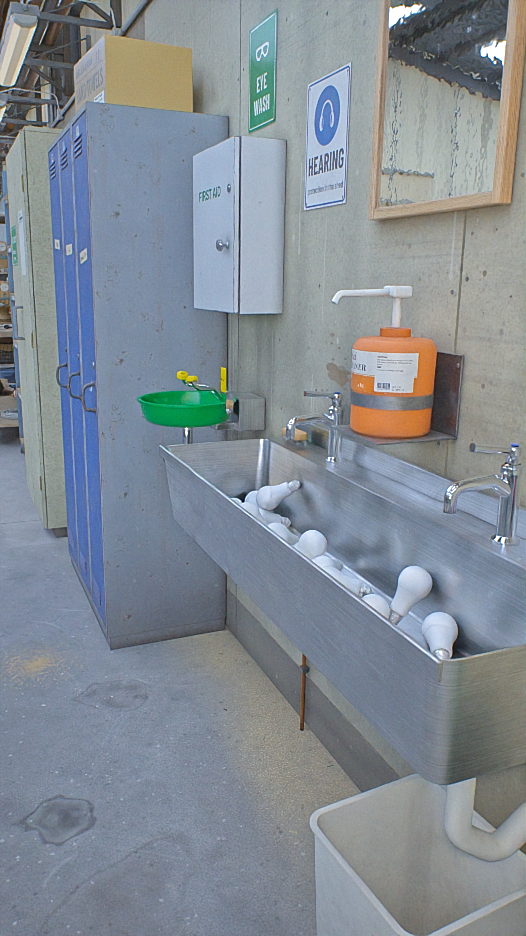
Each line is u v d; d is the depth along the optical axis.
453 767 0.902
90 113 2.185
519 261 1.220
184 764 2.007
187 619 2.708
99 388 2.385
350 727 1.916
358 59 1.622
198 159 2.194
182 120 2.292
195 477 1.626
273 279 2.054
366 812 1.311
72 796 1.876
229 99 2.332
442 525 1.308
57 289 3.038
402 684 0.924
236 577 1.495
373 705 1.013
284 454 1.898
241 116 2.254
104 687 2.379
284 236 2.042
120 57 2.349
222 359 2.526
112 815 1.812
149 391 2.452
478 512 1.347
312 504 1.751
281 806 1.852
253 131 2.179
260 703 2.303
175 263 2.387
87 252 2.352
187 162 2.327
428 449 1.499
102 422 2.414
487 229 1.285
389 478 1.617
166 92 2.437
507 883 1.199
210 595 2.722
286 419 2.129
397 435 1.372
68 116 5.037
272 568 1.287
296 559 1.163
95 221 2.261
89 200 2.251
